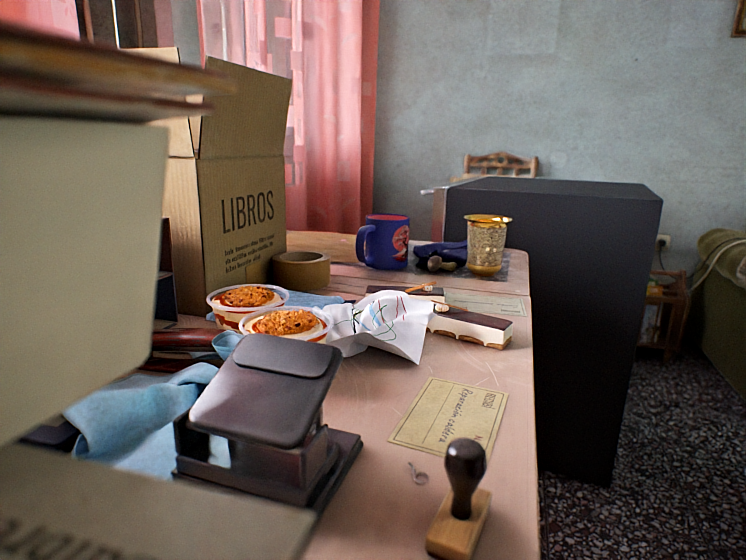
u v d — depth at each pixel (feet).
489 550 1.003
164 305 2.165
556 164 8.370
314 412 1.084
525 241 4.503
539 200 4.365
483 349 1.978
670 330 7.727
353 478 1.208
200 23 4.147
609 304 4.332
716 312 6.929
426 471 1.239
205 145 2.085
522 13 7.938
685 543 4.131
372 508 1.111
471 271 3.172
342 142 7.771
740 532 4.262
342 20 7.266
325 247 3.760
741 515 4.460
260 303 1.783
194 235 2.151
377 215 3.335
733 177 7.653
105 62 0.461
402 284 2.847
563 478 4.902
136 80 0.510
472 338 2.032
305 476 1.017
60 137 0.535
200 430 1.120
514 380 1.725
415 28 8.482
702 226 7.955
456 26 8.280
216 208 2.230
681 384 6.897
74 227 0.578
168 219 1.998
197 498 0.486
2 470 0.520
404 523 1.069
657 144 7.846
